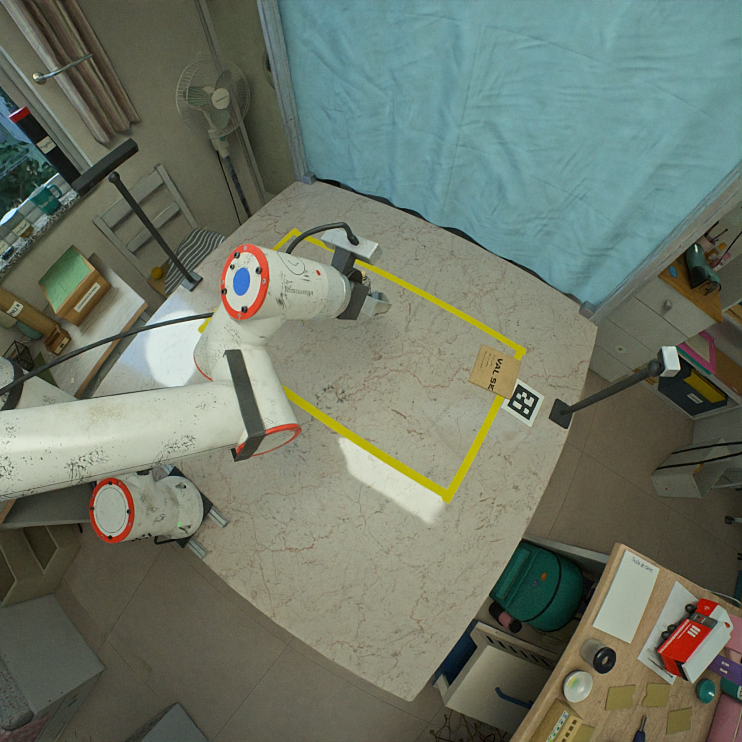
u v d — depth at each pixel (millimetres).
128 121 763
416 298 798
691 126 290
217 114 887
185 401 248
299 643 1002
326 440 656
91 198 835
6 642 605
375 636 483
